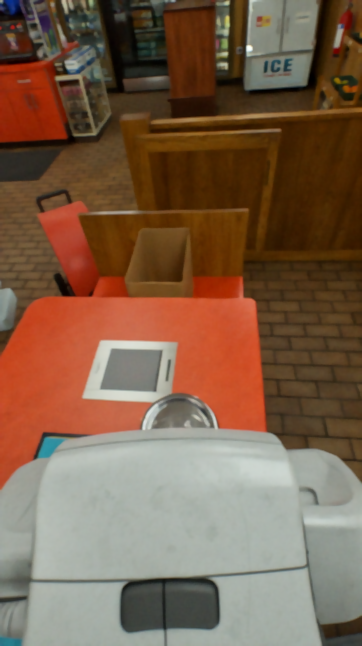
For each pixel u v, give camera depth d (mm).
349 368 1707
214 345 753
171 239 1145
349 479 162
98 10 4870
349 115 1577
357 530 130
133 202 3070
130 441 80
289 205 1992
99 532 70
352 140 1676
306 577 69
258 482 72
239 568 69
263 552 69
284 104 4585
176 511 70
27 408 683
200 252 1268
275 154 1656
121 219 1180
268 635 67
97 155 3903
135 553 69
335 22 4115
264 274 2249
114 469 73
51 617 67
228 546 69
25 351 787
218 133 1613
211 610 66
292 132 1671
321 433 1495
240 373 697
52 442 627
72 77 3651
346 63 3719
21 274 2472
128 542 69
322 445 1459
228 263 1299
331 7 4281
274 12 4327
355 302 2010
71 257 1464
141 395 681
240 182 1796
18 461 610
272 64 4692
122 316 838
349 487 154
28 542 134
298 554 70
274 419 1557
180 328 795
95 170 3621
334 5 4165
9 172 3767
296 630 67
